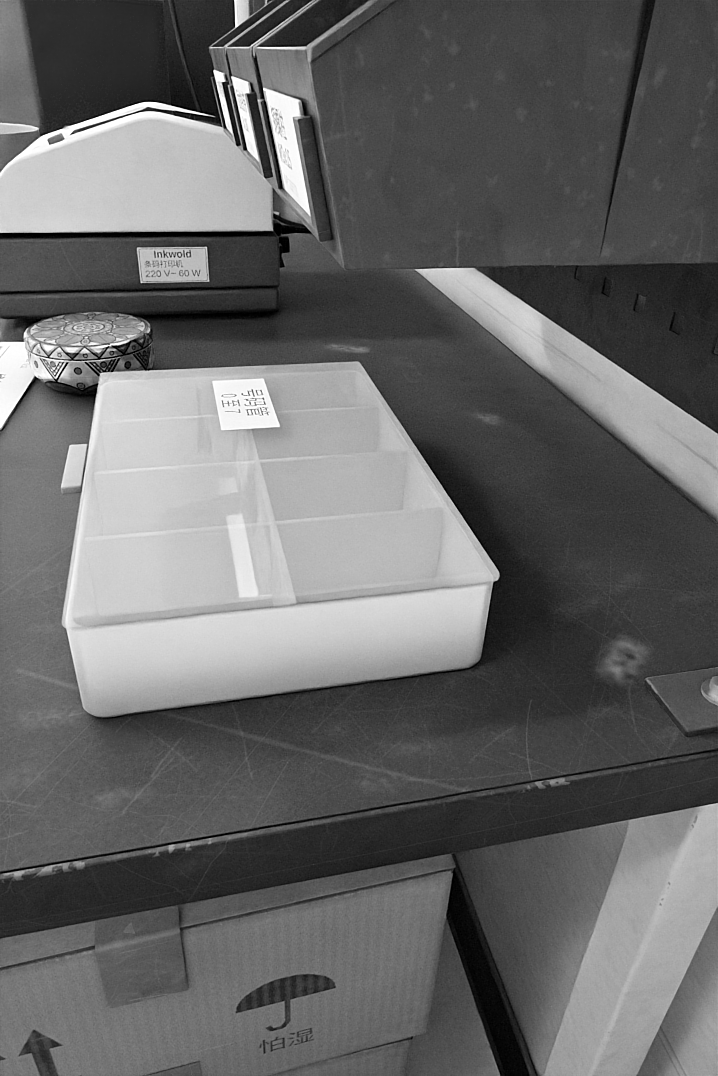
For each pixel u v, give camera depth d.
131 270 0.674
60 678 0.305
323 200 0.242
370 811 0.257
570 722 0.295
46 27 1.026
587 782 0.274
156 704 0.287
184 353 0.636
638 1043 0.485
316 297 0.799
